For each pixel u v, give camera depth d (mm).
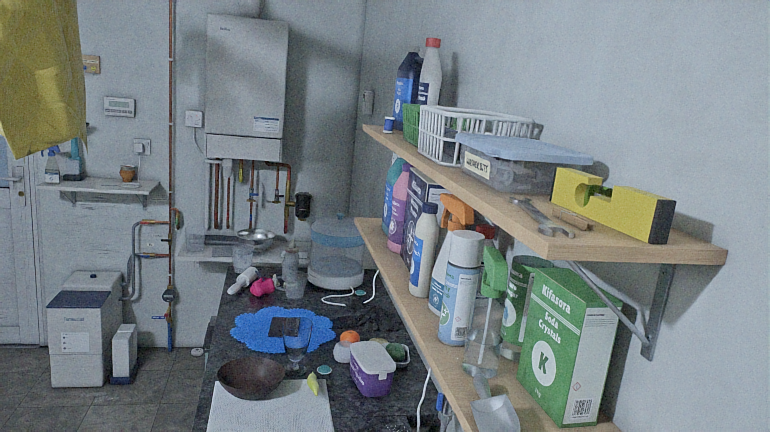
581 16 913
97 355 2841
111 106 2917
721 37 626
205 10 2914
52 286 3129
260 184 3215
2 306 3147
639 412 731
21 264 3092
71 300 2801
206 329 3382
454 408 796
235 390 1361
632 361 749
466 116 965
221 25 2689
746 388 573
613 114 816
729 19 616
